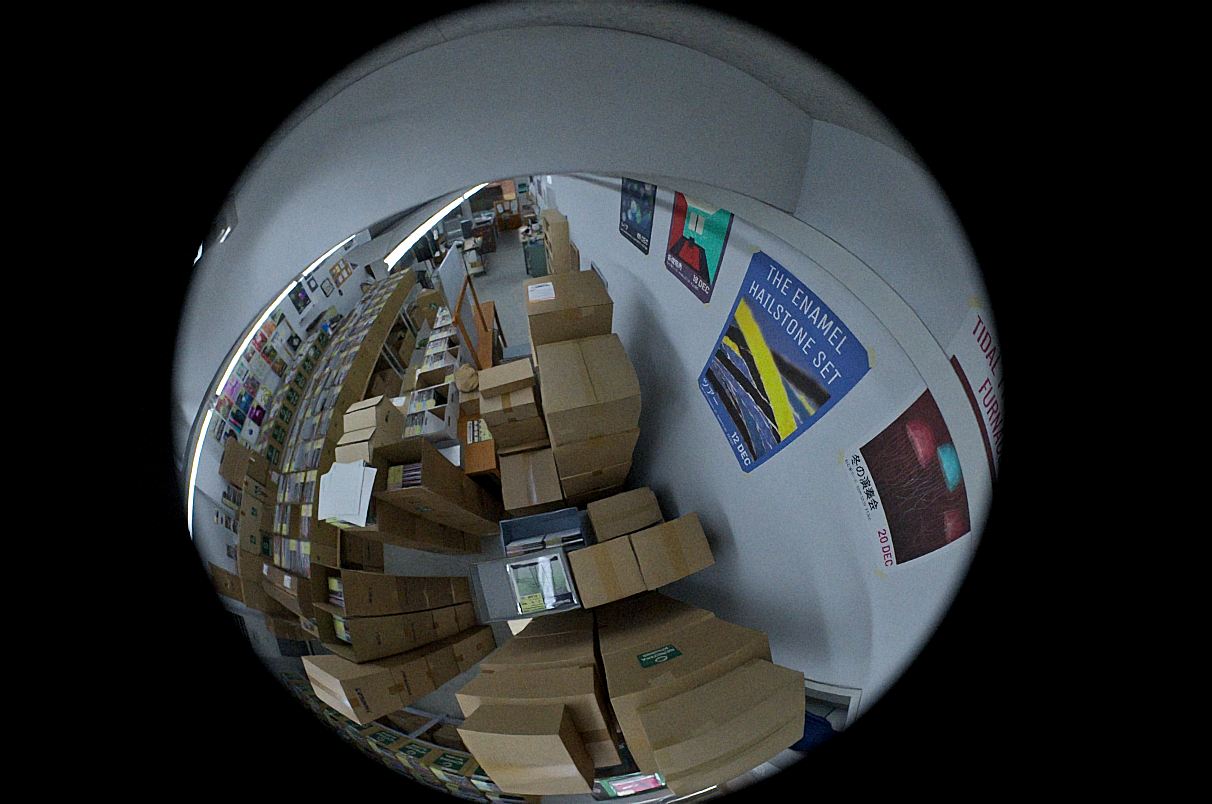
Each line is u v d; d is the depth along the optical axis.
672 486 1.221
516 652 0.530
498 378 1.290
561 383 0.774
